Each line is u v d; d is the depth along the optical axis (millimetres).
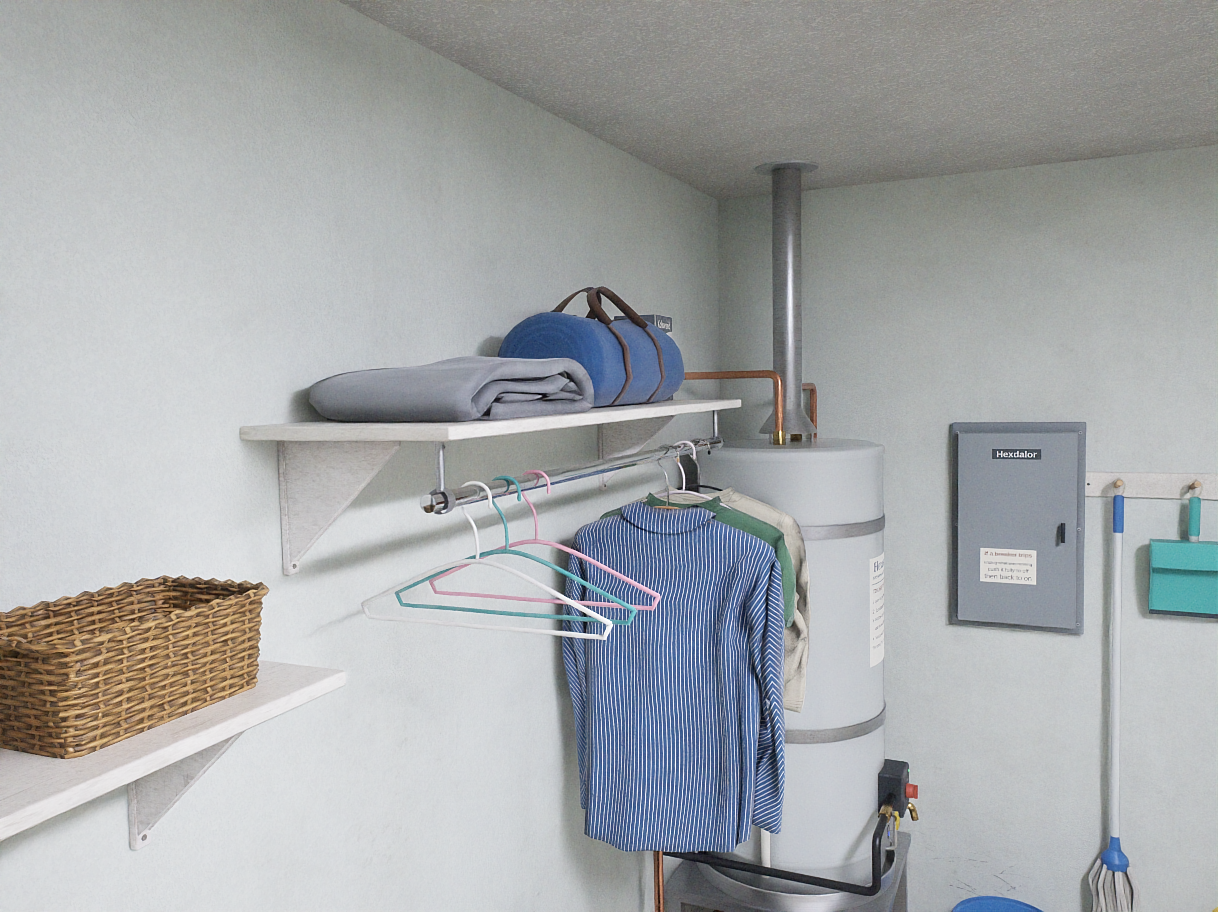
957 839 3053
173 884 1233
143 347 1180
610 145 2415
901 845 2962
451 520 1788
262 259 1354
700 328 3058
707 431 3135
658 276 2723
